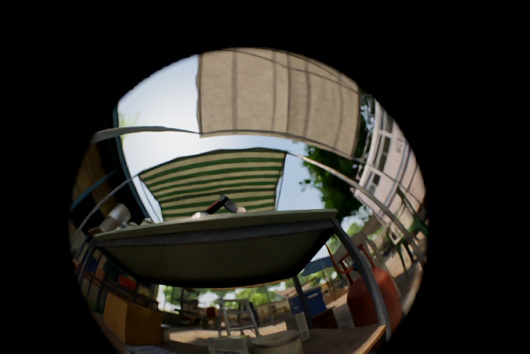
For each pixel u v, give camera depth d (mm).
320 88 642
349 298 324
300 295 600
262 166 1810
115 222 498
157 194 1927
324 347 156
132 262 436
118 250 337
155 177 1507
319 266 7968
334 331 236
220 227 331
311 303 791
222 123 1257
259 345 216
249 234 315
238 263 516
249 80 677
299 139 1814
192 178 1731
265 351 192
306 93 878
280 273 731
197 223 306
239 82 690
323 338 226
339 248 899
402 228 188
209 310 2614
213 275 600
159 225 287
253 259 506
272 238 407
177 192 2024
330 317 625
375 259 536
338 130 1282
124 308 164
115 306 148
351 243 269
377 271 252
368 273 180
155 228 289
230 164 1656
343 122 1068
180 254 409
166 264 465
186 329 1742
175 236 304
